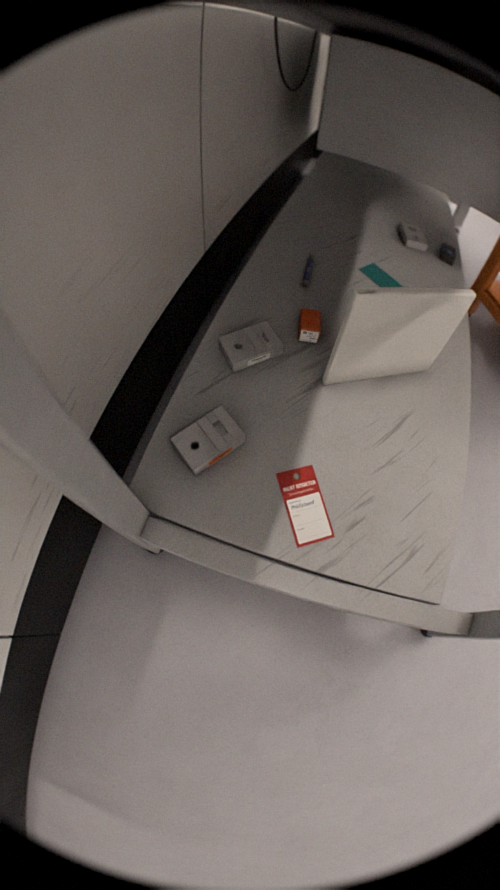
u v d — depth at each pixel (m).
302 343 0.647
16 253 0.259
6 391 0.175
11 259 0.257
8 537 0.395
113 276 0.450
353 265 0.743
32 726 0.480
